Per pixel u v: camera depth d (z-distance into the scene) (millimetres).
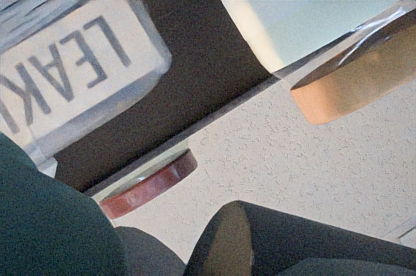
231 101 585
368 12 406
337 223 934
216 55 594
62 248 64
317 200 932
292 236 62
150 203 912
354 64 417
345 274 55
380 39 437
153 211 913
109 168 584
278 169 927
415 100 944
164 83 591
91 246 67
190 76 592
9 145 121
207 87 592
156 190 687
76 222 67
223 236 66
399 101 942
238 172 923
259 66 596
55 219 65
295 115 930
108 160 584
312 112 444
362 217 937
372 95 418
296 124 930
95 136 585
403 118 943
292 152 929
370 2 405
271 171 927
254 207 64
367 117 938
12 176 64
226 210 67
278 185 927
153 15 594
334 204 934
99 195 907
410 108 944
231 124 922
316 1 409
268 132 926
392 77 413
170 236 915
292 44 422
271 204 926
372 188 939
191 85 592
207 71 593
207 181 919
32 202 64
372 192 939
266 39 431
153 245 80
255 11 426
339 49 935
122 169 572
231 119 922
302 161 930
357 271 56
